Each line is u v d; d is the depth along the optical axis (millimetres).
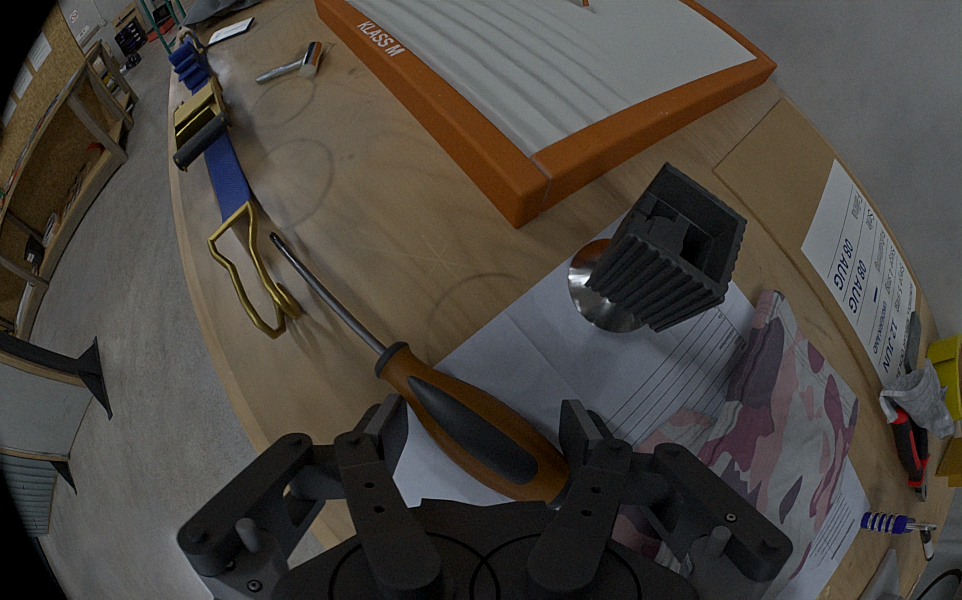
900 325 202
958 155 121
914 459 142
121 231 933
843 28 167
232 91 192
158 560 511
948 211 163
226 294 146
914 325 198
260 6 245
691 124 226
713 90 197
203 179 164
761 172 218
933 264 209
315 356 146
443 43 187
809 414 158
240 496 52
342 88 199
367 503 58
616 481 74
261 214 163
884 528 115
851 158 260
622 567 52
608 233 184
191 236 152
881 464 161
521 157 152
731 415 140
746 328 178
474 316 162
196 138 133
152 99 1228
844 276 202
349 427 138
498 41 197
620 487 72
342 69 206
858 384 179
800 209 214
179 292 931
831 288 195
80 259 805
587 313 158
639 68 204
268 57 208
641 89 198
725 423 139
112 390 710
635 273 114
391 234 169
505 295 167
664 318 127
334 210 169
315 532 118
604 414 154
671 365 165
